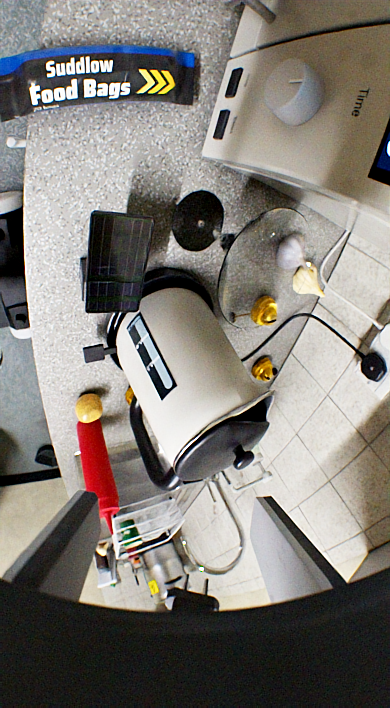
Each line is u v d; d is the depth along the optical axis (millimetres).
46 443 1760
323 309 549
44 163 190
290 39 118
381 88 78
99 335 350
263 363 573
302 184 159
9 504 1606
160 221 288
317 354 572
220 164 271
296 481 634
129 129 206
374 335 439
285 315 534
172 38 158
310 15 94
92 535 74
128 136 211
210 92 209
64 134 182
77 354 351
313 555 51
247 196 316
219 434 206
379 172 94
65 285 281
